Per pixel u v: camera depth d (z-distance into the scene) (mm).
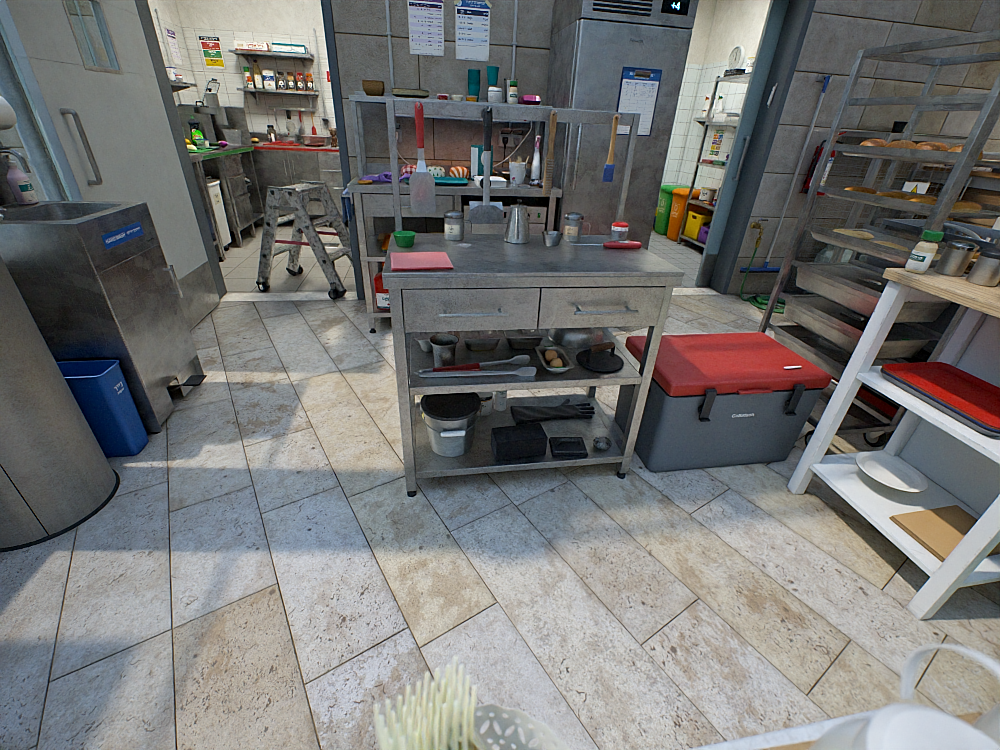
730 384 1636
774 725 1059
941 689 1143
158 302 1895
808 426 2175
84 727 991
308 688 1085
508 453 1660
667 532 1561
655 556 1471
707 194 5114
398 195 1532
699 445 1781
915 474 1549
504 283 1267
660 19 2260
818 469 1648
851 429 1905
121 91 2207
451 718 215
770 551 1508
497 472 1791
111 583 1296
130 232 1729
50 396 1347
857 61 1672
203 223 3071
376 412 2115
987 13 3092
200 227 3027
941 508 1472
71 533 1440
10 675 1073
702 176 5737
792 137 3313
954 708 1104
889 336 1771
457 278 1237
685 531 1569
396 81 2741
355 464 1793
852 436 2118
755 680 1146
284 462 1784
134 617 1213
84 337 1638
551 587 1355
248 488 1652
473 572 1389
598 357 1643
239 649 1155
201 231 3038
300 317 3051
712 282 4014
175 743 976
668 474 1826
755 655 1202
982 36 1293
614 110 2437
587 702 1087
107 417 1664
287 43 4989
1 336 1202
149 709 1028
